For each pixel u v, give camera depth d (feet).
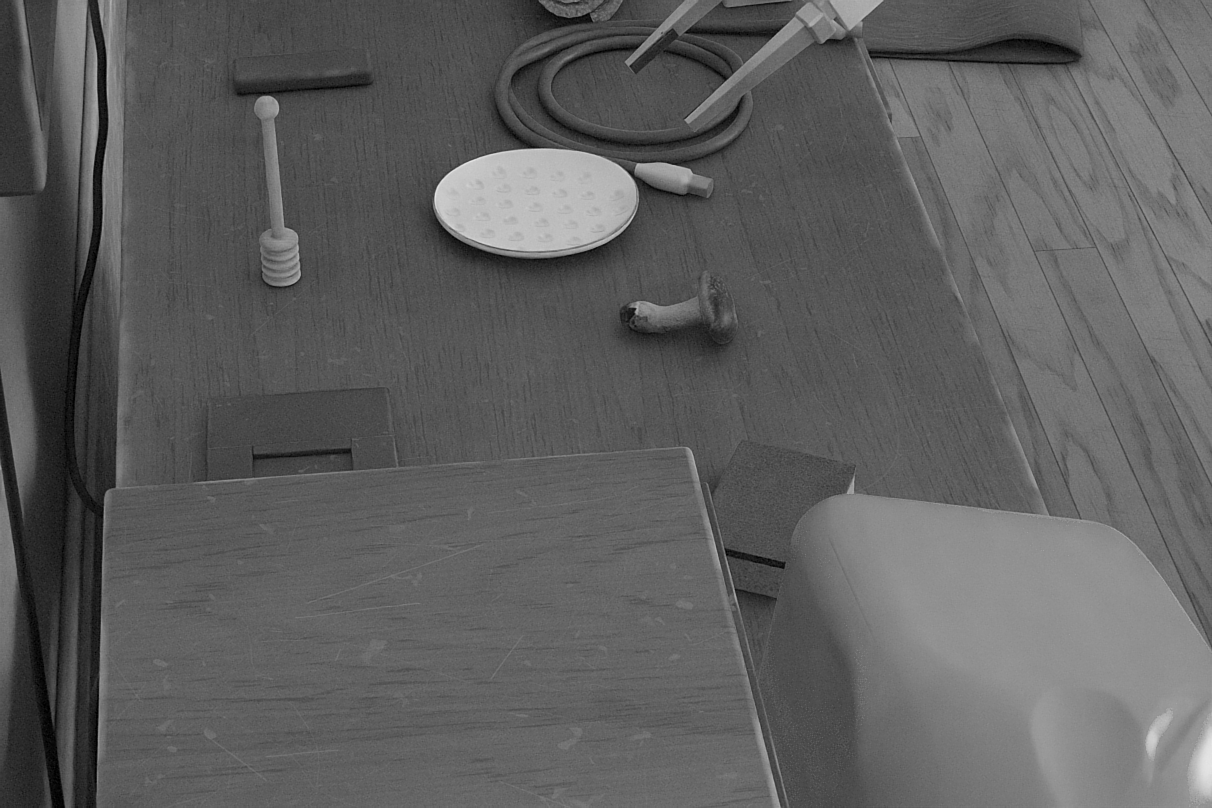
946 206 7.920
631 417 4.338
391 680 2.503
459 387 4.396
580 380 4.415
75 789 5.326
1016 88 8.458
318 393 4.315
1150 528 6.766
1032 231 7.821
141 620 2.564
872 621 3.161
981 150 8.167
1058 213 7.897
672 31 4.839
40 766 5.083
